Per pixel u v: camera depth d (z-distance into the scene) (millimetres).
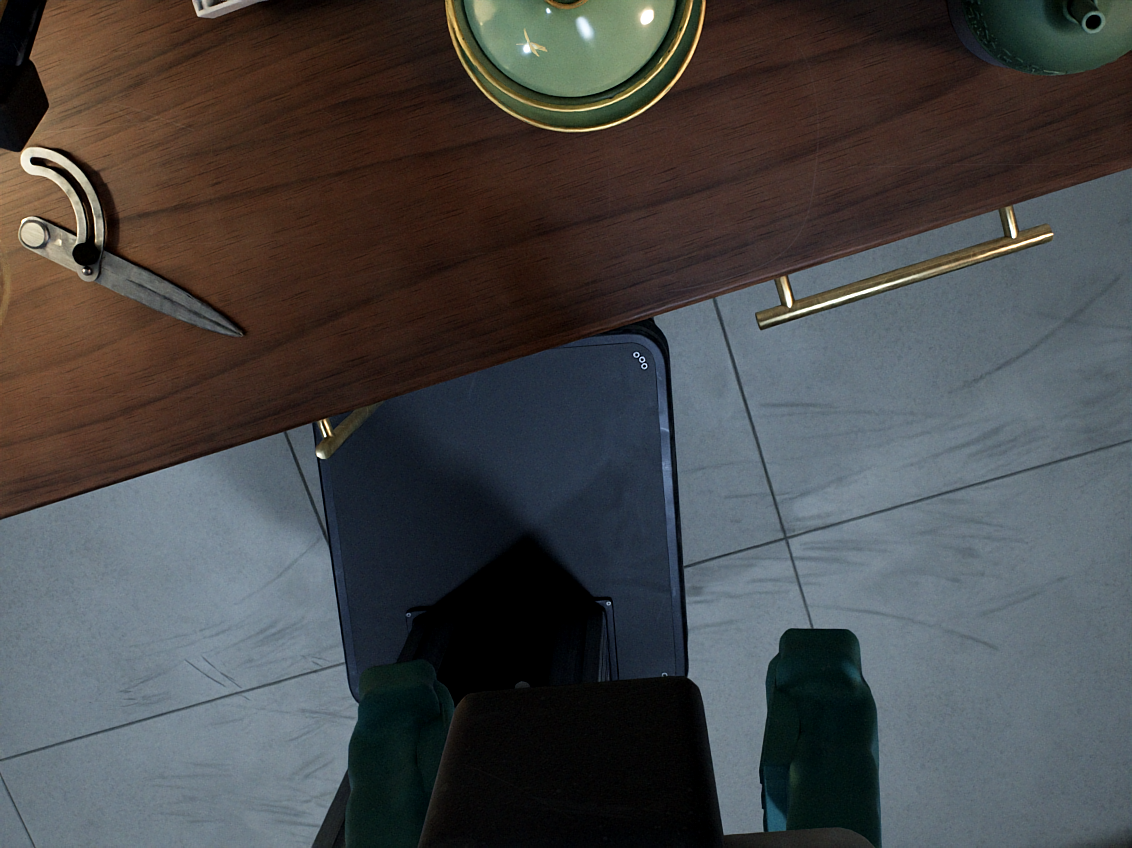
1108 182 1415
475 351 590
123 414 608
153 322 595
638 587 1306
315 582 1595
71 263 587
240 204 579
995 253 645
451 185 571
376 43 557
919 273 650
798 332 1479
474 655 1211
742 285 575
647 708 138
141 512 1585
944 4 539
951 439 1500
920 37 543
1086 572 1531
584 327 584
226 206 580
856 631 1568
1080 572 1532
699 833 114
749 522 1541
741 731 1611
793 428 1508
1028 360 1471
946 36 543
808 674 210
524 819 119
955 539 1531
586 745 132
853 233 566
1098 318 1454
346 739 1648
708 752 130
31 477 619
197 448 610
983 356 1473
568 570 1306
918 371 1482
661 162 563
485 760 131
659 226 570
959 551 1534
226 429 607
